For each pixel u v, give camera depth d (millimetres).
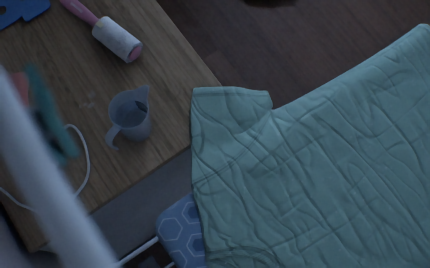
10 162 102
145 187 1064
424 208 902
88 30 1020
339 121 952
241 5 2026
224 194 904
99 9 1036
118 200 1013
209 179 913
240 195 904
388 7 2043
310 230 887
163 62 998
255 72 1932
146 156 938
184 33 1980
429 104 968
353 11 2030
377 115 959
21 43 1009
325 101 963
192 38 1974
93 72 990
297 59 1953
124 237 1413
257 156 924
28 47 1006
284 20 2008
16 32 1017
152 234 1694
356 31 2000
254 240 881
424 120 957
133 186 994
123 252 1639
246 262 871
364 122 953
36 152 103
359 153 934
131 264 1699
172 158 952
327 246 879
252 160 921
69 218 98
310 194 908
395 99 970
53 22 1025
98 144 943
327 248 877
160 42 1012
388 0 2054
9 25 1023
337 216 896
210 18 2004
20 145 102
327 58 1958
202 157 938
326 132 945
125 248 1593
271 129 949
